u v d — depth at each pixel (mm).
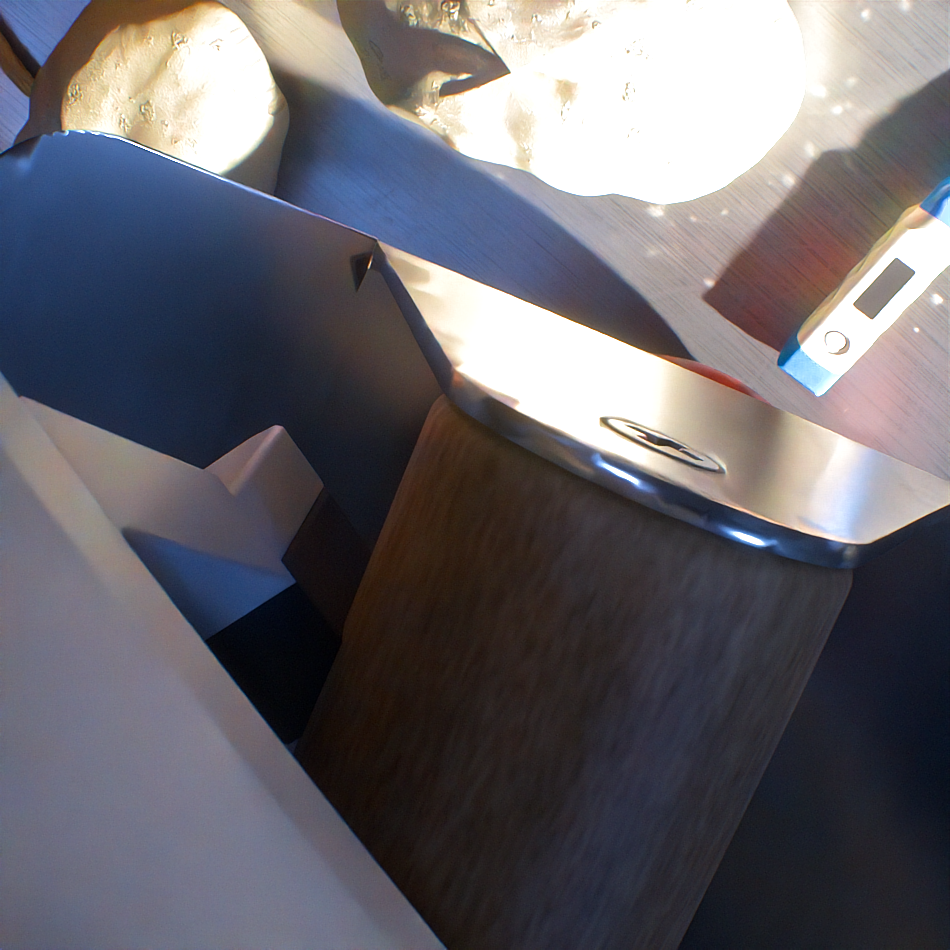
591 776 80
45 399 160
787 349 444
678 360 436
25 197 157
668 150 389
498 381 88
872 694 153
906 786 154
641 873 83
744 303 453
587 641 79
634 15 366
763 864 157
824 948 157
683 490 77
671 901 85
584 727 79
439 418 86
